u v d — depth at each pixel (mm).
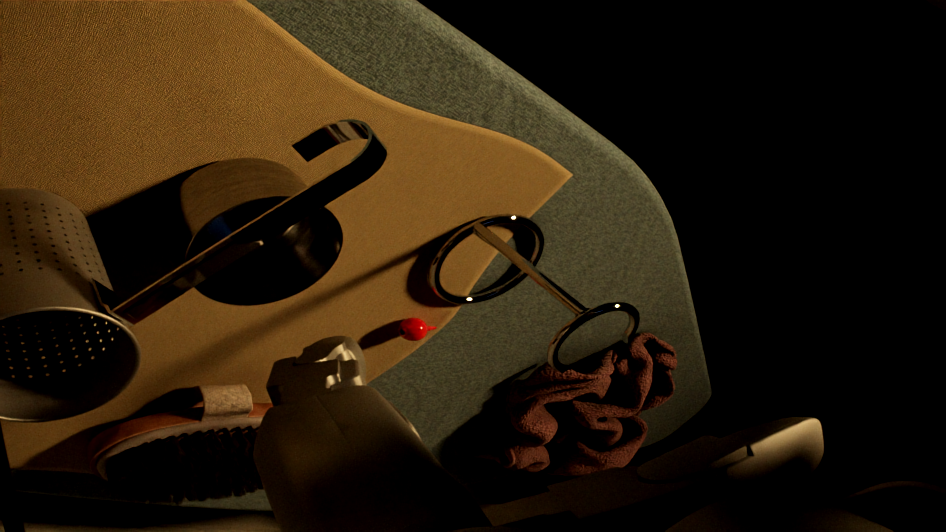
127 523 574
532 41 1441
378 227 383
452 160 375
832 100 1935
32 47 247
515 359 525
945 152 1708
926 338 1601
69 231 266
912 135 1772
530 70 1488
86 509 557
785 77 1871
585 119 1650
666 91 1705
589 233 466
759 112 1919
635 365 569
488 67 348
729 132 1917
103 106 274
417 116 347
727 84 1786
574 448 597
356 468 165
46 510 529
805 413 1698
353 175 240
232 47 283
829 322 1748
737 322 1885
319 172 344
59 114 268
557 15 1423
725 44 1687
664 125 1782
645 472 182
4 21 236
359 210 370
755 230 1951
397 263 407
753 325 1857
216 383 406
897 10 1901
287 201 234
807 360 1744
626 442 604
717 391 1845
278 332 401
